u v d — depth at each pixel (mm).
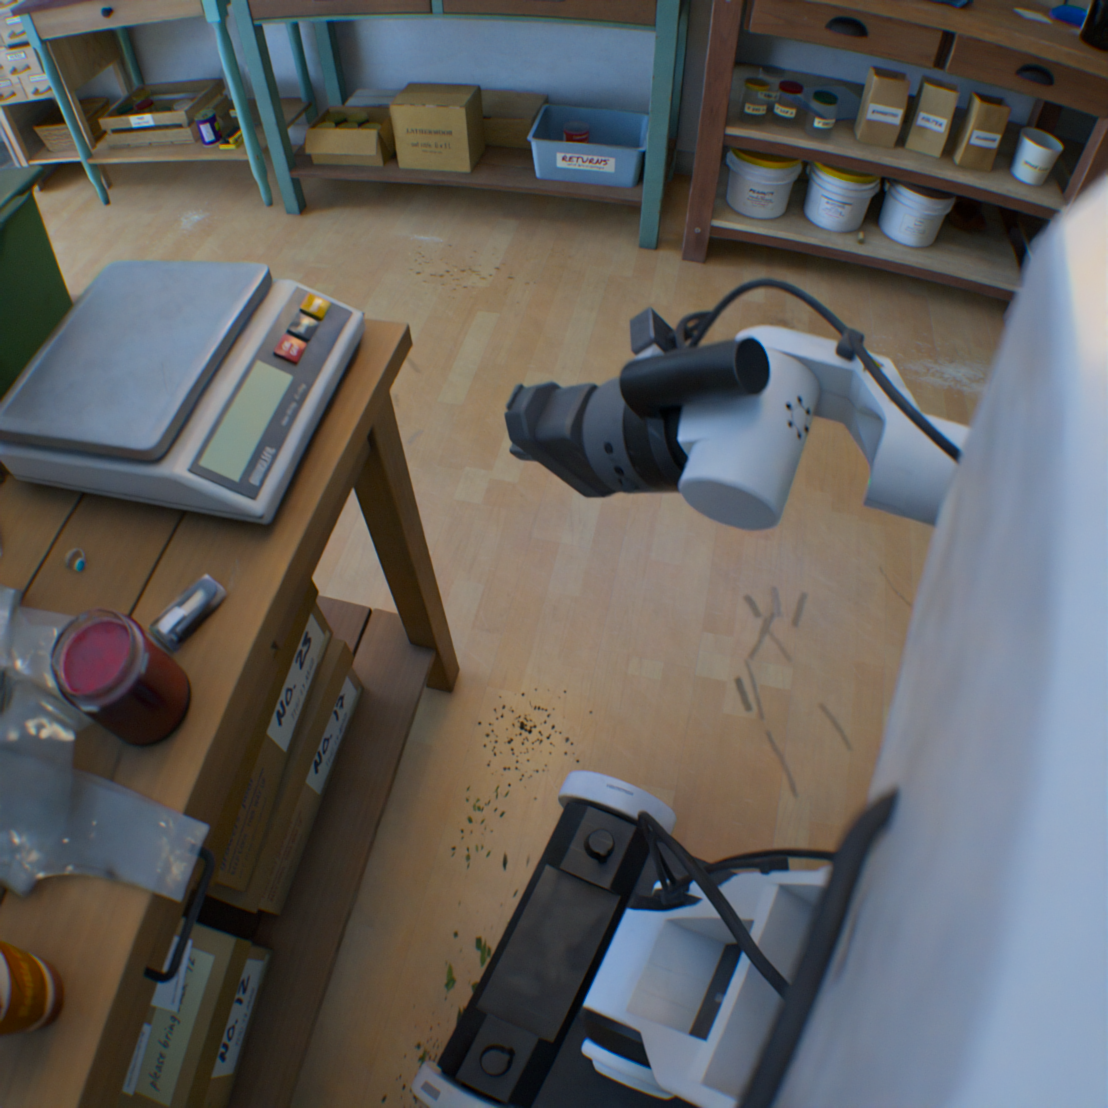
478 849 1292
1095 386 77
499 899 1242
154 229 2418
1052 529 74
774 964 425
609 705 1437
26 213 659
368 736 1208
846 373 439
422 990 1156
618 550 1627
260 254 2276
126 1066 494
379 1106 1044
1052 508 76
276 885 1018
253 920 1042
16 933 444
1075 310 87
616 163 2051
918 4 1329
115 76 2483
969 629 108
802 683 1445
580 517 1677
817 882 411
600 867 1073
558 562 1615
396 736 1208
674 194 2391
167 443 583
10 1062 391
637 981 551
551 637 1520
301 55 2315
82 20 1869
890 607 1529
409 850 1293
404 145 2147
